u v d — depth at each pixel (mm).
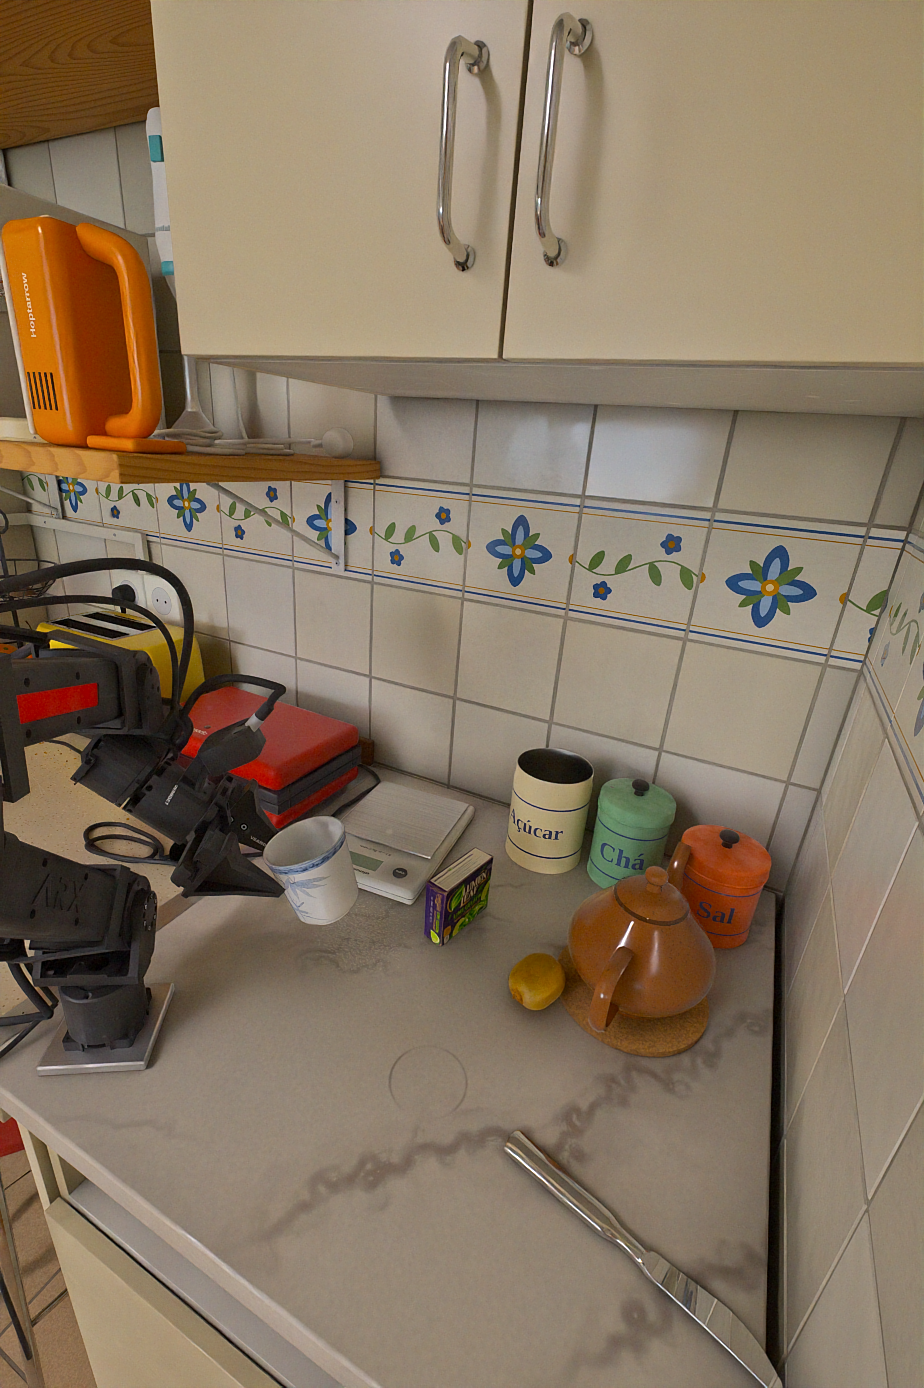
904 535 617
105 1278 593
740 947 691
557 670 831
